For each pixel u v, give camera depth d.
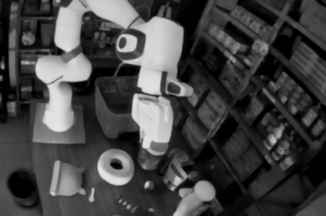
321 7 1.144
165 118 0.470
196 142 2.517
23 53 1.897
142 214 0.911
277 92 1.671
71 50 0.854
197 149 2.421
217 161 2.221
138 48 0.518
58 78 0.883
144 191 1.008
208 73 2.204
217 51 2.568
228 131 2.438
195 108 2.534
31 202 1.508
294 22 1.360
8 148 1.849
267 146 1.701
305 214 0.392
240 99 2.160
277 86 1.628
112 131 1.218
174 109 1.208
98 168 0.996
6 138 1.917
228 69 2.191
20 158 1.837
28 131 2.103
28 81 2.088
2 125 2.002
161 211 0.953
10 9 1.650
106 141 1.157
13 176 1.509
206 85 2.402
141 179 1.054
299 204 0.535
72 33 0.828
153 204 0.969
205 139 2.281
